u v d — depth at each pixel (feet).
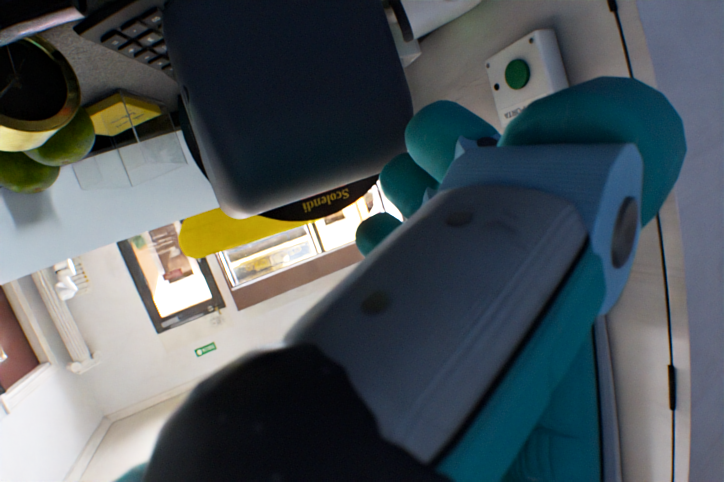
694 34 0.888
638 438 1.252
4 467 8.034
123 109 1.276
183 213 1.755
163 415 13.408
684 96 0.872
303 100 0.334
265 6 0.315
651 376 1.124
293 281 14.881
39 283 12.108
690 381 0.992
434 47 1.568
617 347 1.229
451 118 0.250
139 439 12.078
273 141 0.328
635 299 1.099
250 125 0.316
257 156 0.326
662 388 1.094
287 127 0.331
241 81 0.310
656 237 0.966
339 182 0.414
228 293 15.611
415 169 0.319
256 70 0.315
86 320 13.674
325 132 0.350
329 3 0.339
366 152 0.388
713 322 1.016
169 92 1.403
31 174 1.170
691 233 0.919
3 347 10.344
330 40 0.342
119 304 14.090
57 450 10.434
